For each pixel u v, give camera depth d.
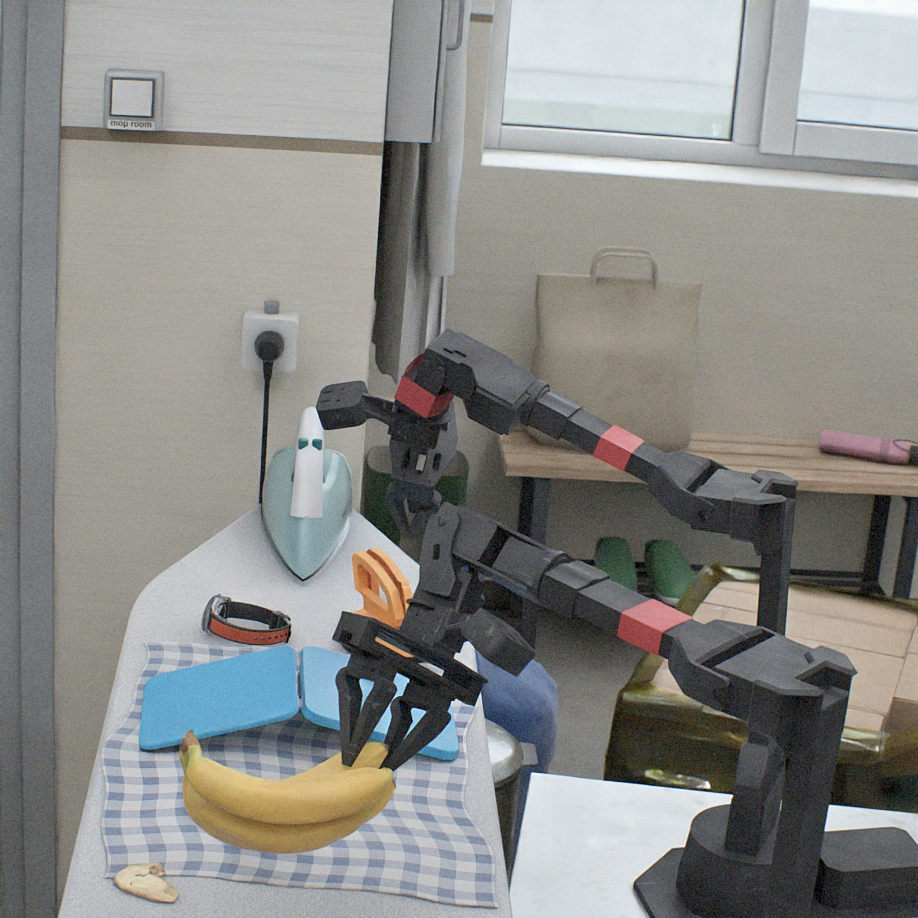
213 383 2.692
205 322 2.664
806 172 4.408
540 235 4.233
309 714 1.900
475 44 4.093
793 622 3.385
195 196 2.607
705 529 1.864
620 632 1.570
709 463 1.937
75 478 2.727
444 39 2.663
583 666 4.254
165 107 2.566
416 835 1.791
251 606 2.192
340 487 2.462
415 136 2.705
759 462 4.204
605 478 4.104
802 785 1.486
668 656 1.545
